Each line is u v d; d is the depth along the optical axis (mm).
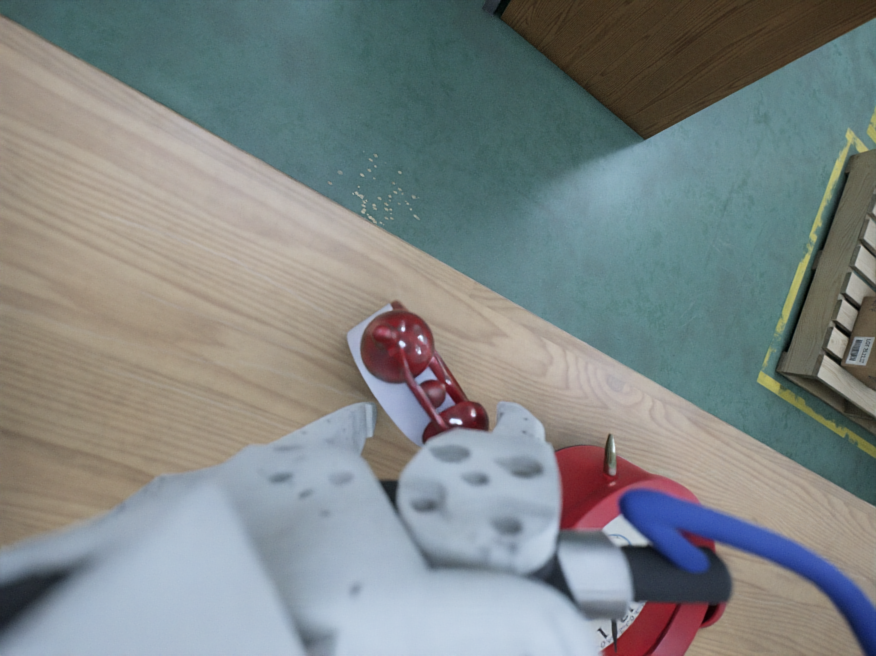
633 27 968
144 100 141
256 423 159
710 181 1398
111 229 140
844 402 1692
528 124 1151
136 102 141
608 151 1248
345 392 170
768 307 1530
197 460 152
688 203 1369
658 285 1341
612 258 1272
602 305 1268
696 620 176
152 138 143
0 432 133
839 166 1634
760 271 1505
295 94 943
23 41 130
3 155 130
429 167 1059
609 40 1026
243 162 153
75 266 137
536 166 1166
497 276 1141
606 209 1256
